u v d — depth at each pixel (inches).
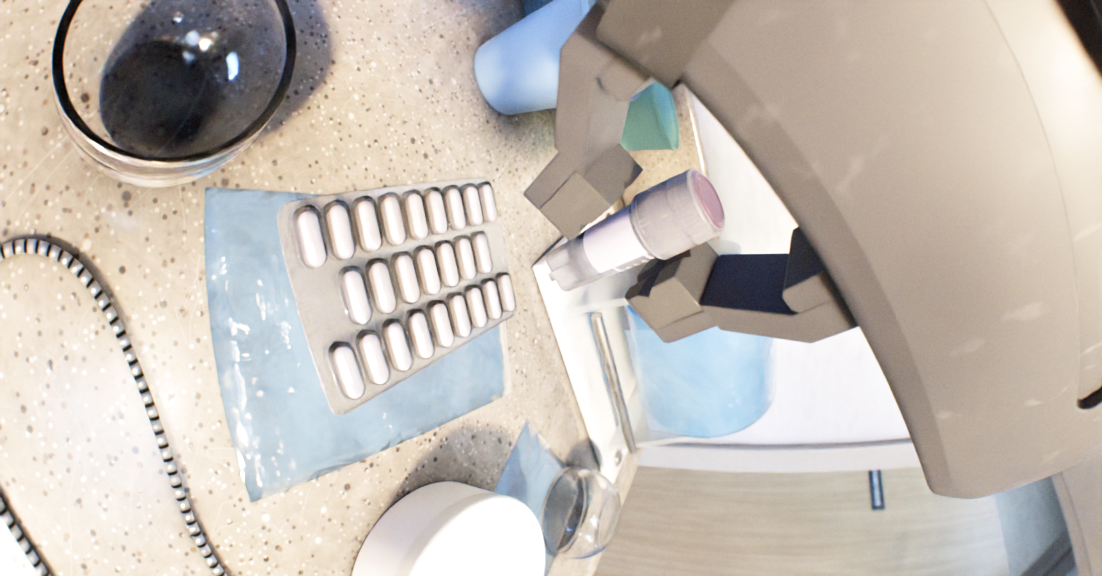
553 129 11.24
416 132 6.72
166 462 2.76
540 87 7.75
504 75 7.82
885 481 44.94
